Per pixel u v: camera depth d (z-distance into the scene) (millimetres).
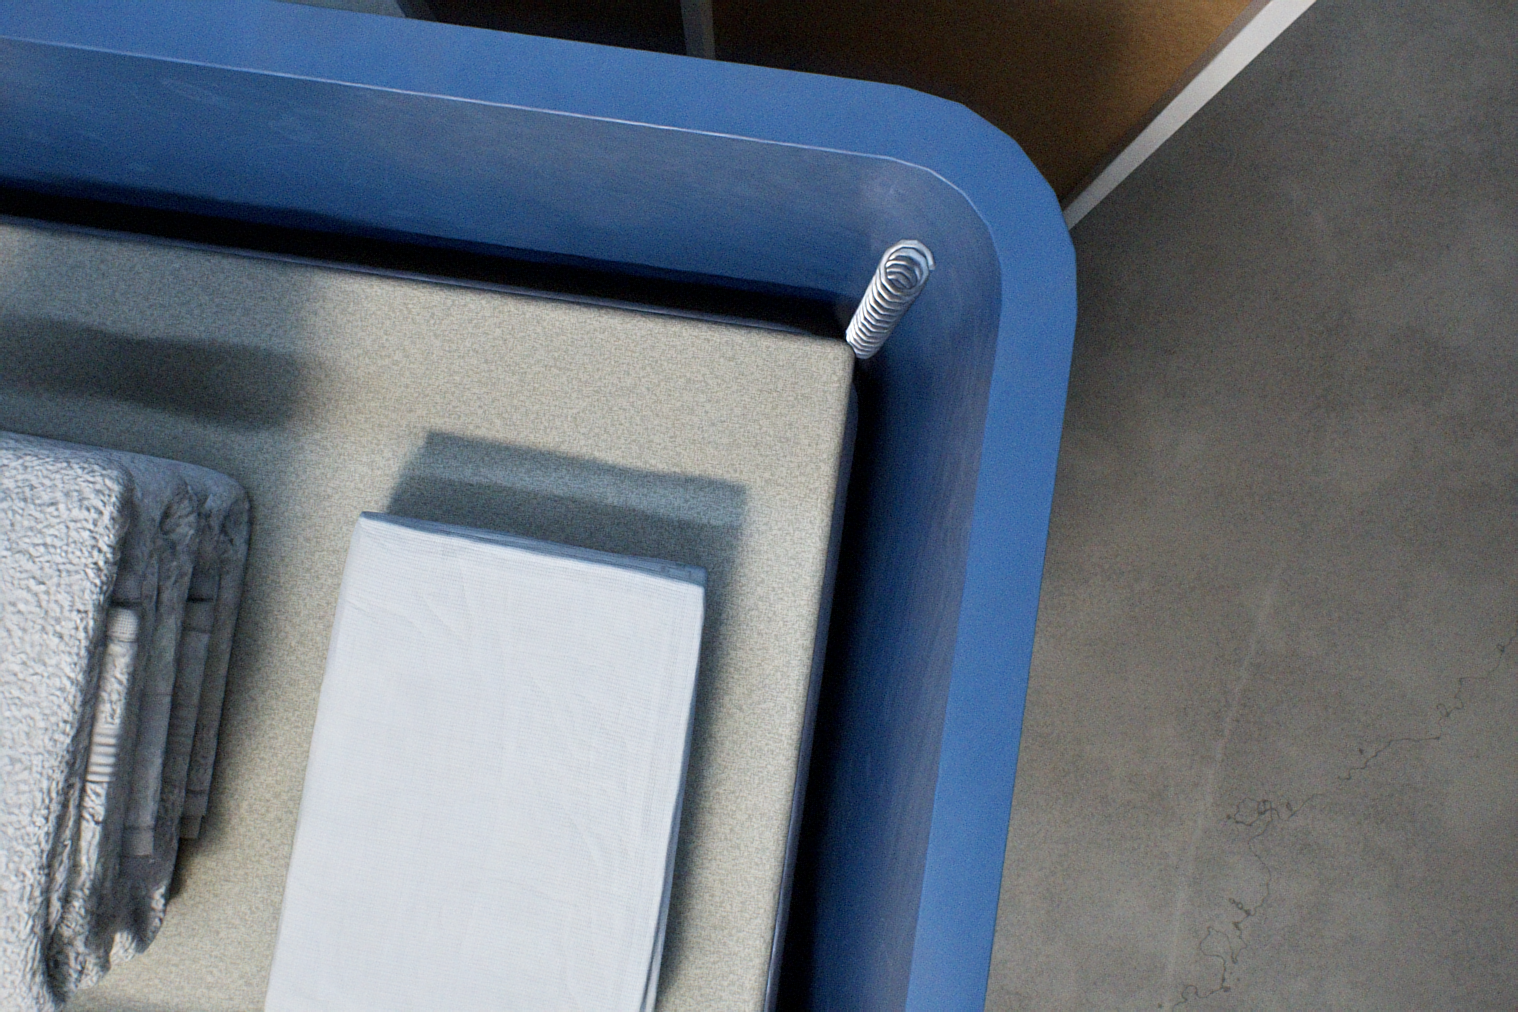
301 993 576
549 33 1128
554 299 644
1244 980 1235
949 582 480
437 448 638
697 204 552
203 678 620
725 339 638
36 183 690
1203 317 1257
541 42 462
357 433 639
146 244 646
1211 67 680
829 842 708
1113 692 1245
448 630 583
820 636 653
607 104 461
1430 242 1257
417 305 641
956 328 537
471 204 605
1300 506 1250
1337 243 1258
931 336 593
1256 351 1255
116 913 564
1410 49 1264
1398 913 1235
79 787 500
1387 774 1240
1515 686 1241
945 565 492
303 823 580
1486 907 1234
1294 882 1237
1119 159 849
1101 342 1257
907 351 655
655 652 579
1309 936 1235
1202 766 1242
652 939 577
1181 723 1244
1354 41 1265
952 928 450
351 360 640
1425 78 1263
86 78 498
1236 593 1247
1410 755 1240
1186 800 1241
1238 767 1242
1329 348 1255
